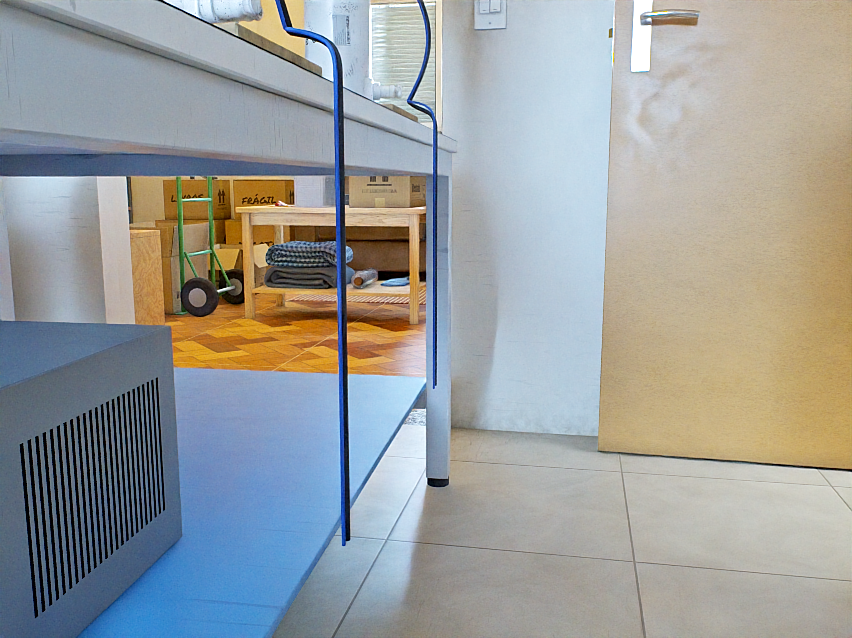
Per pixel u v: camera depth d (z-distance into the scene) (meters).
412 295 3.747
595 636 1.160
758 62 1.728
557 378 2.082
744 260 1.800
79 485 0.736
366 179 3.726
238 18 0.595
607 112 1.950
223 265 4.468
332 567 1.369
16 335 0.846
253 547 0.923
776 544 1.457
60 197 2.279
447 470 1.724
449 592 1.285
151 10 0.387
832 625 1.189
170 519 0.918
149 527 0.869
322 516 1.010
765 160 1.757
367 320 3.877
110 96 0.371
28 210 2.306
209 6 0.588
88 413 0.747
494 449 1.982
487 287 2.079
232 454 1.243
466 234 2.067
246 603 0.800
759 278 1.799
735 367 1.842
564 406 2.091
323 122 0.718
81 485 0.739
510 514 1.590
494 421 2.135
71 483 0.723
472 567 1.369
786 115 1.732
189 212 5.914
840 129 1.713
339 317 0.635
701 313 1.840
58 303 2.337
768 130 1.745
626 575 1.341
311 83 0.646
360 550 1.433
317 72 0.702
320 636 1.160
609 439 1.938
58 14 0.320
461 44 1.992
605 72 1.936
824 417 1.815
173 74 0.432
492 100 1.999
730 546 1.449
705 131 1.775
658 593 1.282
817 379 1.805
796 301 1.789
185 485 1.114
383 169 0.992
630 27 1.776
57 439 0.701
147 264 2.700
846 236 1.744
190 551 0.913
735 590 1.292
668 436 1.903
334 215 3.770
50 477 0.692
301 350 3.171
